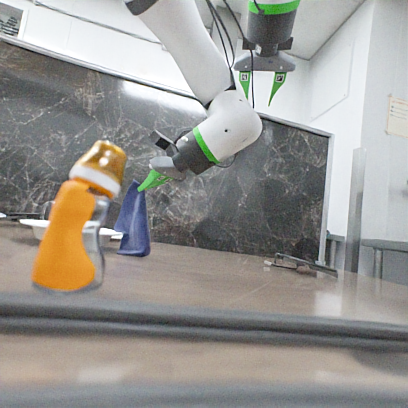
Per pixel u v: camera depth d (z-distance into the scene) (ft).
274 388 0.335
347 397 0.352
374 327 0.706
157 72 6.306
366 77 4.972
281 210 3.910
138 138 3.440
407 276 4.706
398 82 5.128
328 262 4.730
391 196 4.818
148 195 3.405
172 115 3.595
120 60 6.133
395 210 4.804
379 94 5.000
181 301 0.860
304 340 0.643
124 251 1.837
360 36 5.366
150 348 0.505
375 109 4.944
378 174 4.805
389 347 0.708
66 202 0.761
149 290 0.935
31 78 3.163
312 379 0.488
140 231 1.835
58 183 3.130
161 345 0.524
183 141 1.698
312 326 0.652
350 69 5.452
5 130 3.036
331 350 0.642
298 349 0.613
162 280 1.137
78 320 0.524
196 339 0.576
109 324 0.531
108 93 3.391
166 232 3.421
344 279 2.354
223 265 2.023
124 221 2.095
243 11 6.086
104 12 6.167
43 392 0.267
